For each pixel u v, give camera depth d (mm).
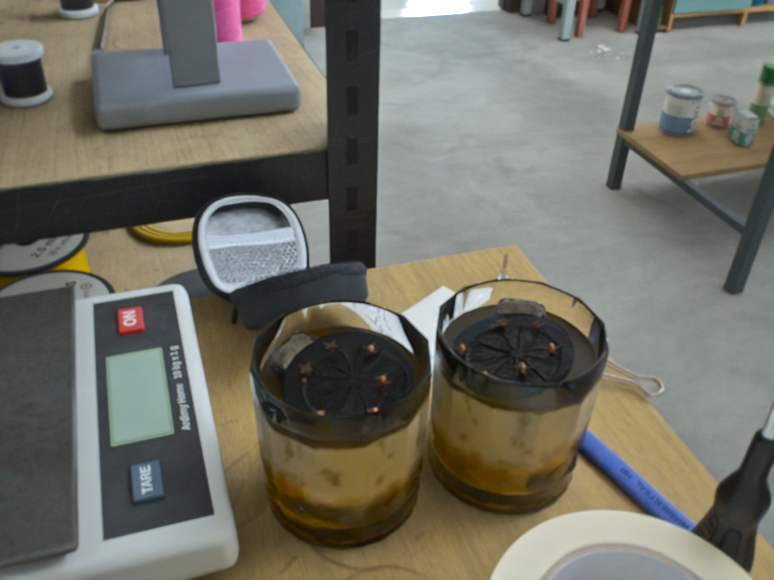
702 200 2051
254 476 399
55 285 924
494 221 2268
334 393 340
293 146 539
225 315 508
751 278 2062
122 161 514
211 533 332
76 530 318
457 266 562
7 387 384
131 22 757
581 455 417
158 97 549
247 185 536
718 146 2260
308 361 352
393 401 336
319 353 355
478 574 356
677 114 2271
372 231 590
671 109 2276
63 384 387
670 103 2272
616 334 1853
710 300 1975
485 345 370
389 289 536
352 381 343
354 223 580
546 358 355
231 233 514
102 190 504
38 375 391
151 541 327
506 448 353
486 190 2420
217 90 562
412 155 2607
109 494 345
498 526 378
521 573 301
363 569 357
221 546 334
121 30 736
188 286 981
